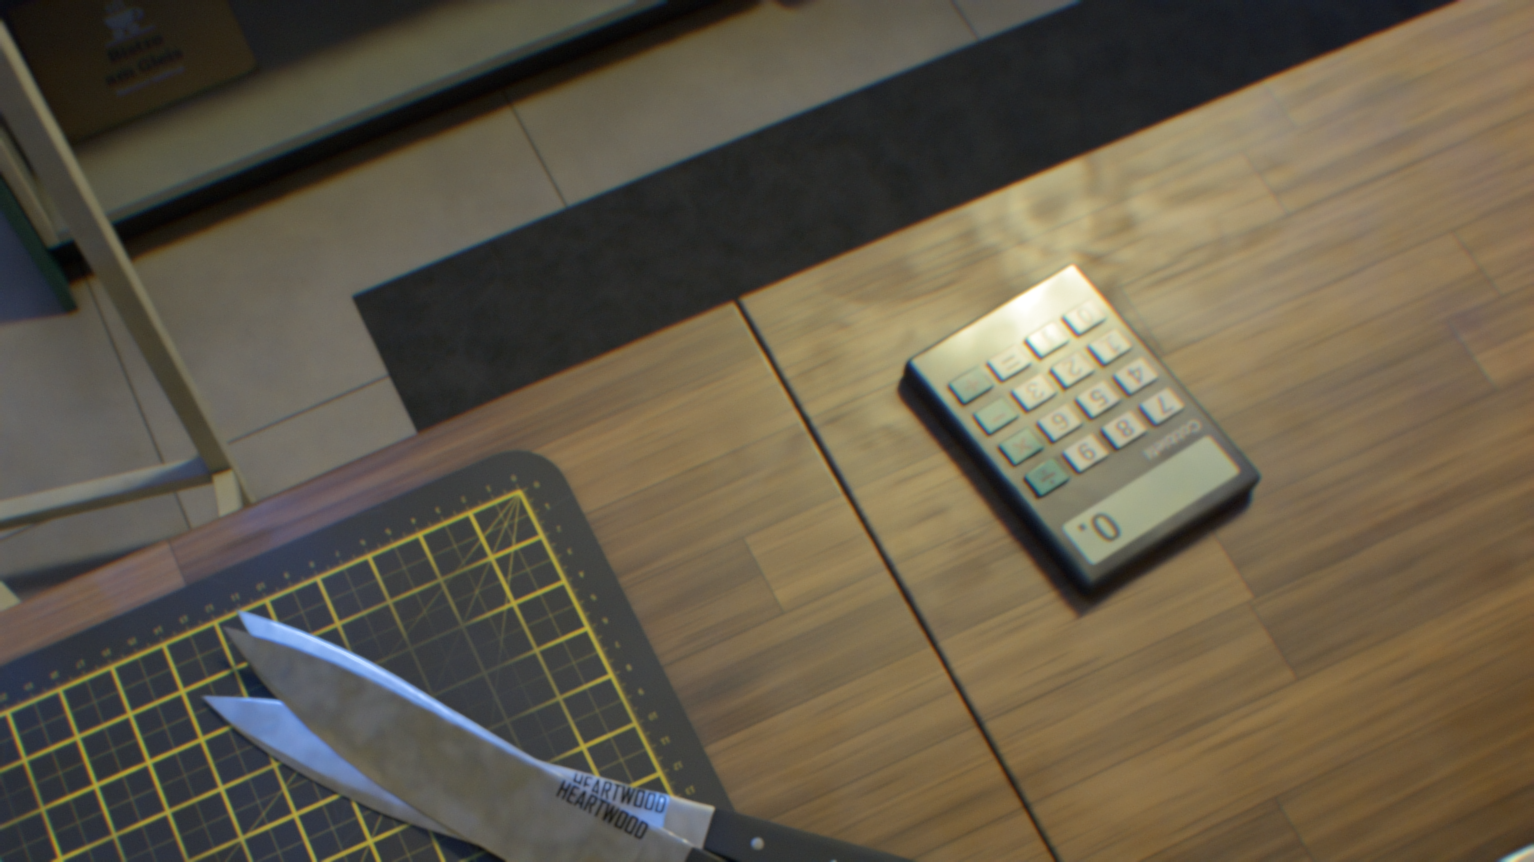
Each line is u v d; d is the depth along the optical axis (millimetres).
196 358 1748
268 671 619
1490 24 696
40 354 1760
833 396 656
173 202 1773
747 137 1793
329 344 1745
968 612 625
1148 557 628
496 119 1823
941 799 603
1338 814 593
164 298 1773
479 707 620
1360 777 597
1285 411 644
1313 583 621
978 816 600
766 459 649
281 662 617
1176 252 668
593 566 635
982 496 639
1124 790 600
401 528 645
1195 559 626
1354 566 622
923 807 602
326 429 1713
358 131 1796
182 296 1773
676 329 669
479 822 596
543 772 589
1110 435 629
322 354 1741
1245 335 655
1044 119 1781
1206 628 618
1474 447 635
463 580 636
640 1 1734
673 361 665
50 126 1079
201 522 1688
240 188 1799
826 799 605
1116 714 609
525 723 617
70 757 623
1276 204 673
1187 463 626
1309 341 653
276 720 619
